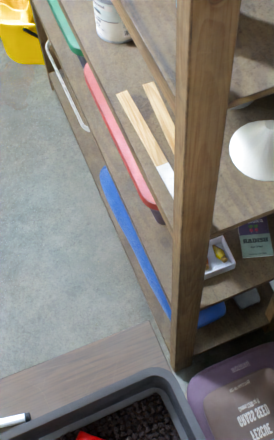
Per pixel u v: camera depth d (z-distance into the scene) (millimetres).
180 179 959
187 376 1975
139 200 1675
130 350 1143
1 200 2308
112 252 2191
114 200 2029
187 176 938
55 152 2402
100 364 1132
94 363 1133
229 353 2005
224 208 1186
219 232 1169
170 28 884
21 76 2594
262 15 892
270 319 1914
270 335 2029
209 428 1708
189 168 920
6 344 2044
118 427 992
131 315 2079
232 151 1237
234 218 1175
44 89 2555
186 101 779
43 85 2565
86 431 988
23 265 2178
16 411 1095
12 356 2023
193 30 669
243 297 1934
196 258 1230
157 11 902
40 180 2343
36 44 2498
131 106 1305
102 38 1402
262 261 1578
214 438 1694
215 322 1943
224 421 1638
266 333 2033
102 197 2171
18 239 2228
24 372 1129
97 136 1780
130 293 2116
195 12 646
